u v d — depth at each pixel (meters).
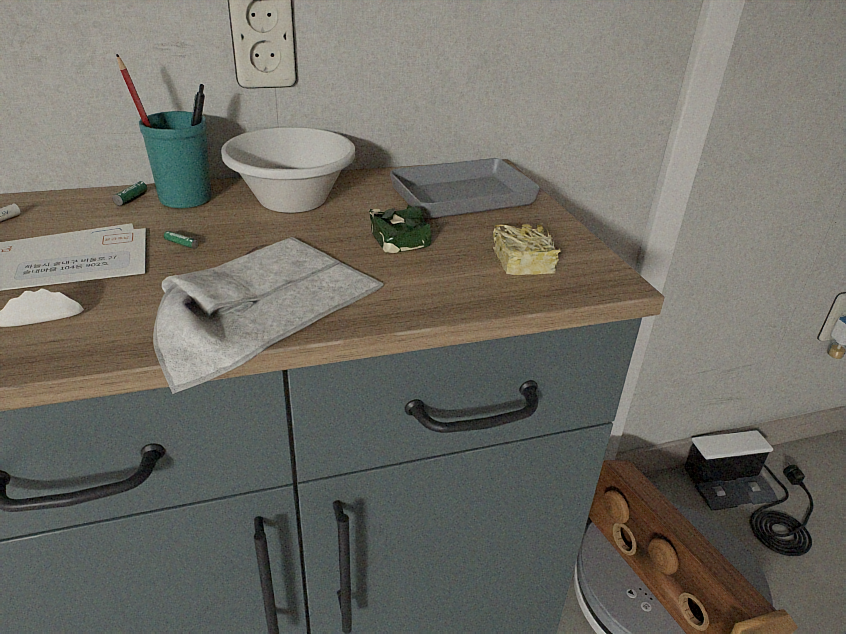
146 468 0.581
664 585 1.148
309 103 0.876
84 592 0.677
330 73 0.863
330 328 0.602
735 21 0.971
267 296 0.637
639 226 1.157
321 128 0.899
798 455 1.626
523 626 0.981
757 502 1.489
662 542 1.095
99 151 0.832
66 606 0.680
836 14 1.041
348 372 0.622
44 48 0.755
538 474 0.793
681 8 0.958
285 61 0.829
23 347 0.559
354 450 0.680
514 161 1.014
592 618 1.193
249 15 0.797
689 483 1.533
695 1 0.959
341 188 0.877
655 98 1.027
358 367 0.623
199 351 0.554
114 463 0.600
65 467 0.586
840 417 1.675
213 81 0.827
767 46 1.035
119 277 0.662
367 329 0.603
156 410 0.582
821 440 1.675
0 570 0.628
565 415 0.748
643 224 1.157
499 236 0.726
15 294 0.627
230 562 0.717
